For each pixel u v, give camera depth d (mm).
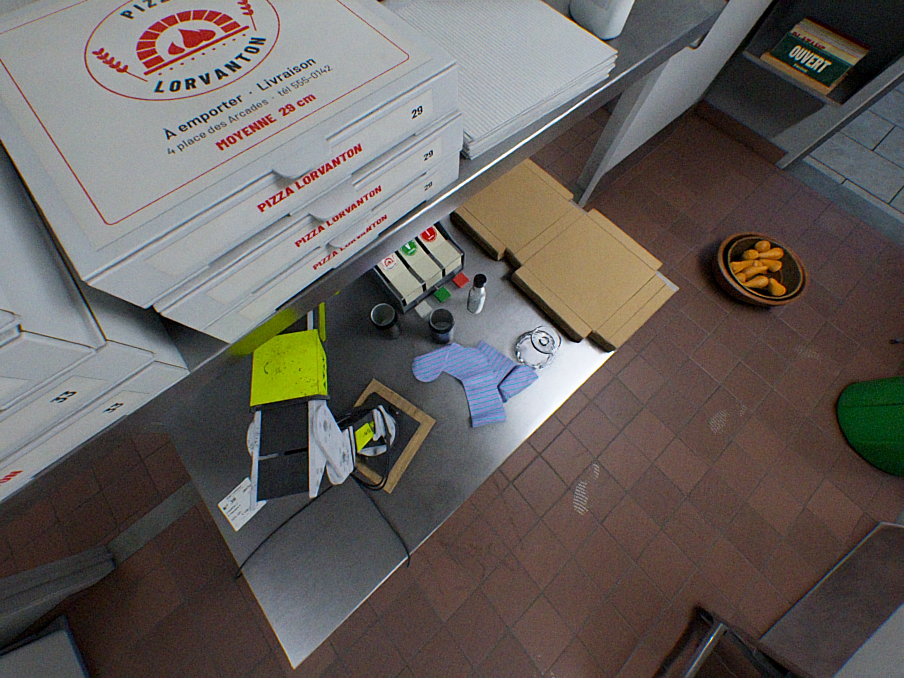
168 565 1411
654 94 1420
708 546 1452
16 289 183
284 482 289
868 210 2104
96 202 195
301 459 296
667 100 1610
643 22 456
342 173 244
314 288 312
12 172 251
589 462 1567
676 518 1489
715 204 2111
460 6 419
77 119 218
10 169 251
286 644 621
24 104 222
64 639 1289
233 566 1410
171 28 252
